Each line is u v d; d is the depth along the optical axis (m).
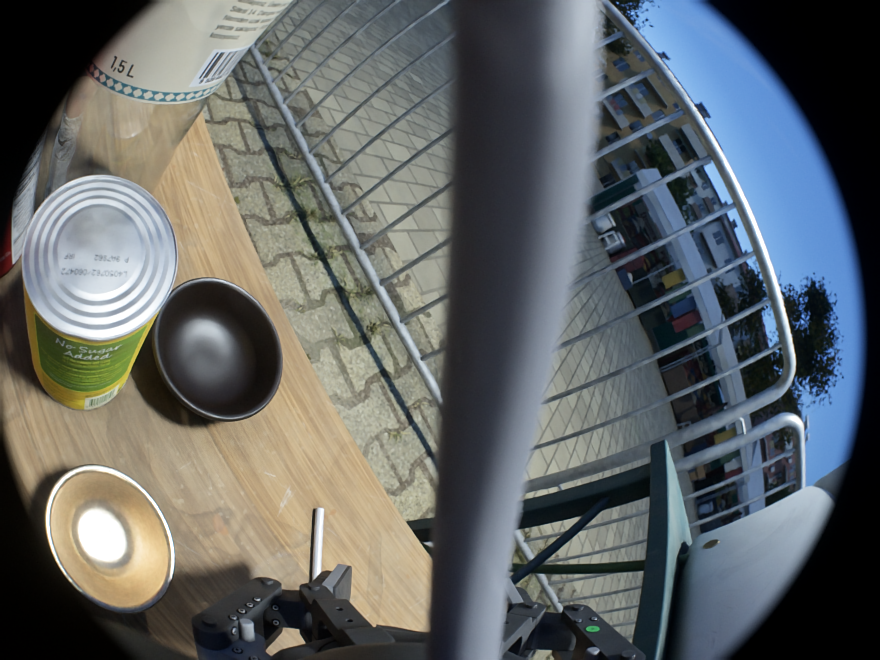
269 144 1.181
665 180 0.698
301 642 0.192
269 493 0.233
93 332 0.099
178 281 0.235
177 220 0.246
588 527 1.030
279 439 0.257
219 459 0.215
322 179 1.082
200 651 0.072
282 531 0.227
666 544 0.336
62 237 0.093
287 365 0.288
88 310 0.099
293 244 1.116
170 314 0.200
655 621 0.245
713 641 0.189
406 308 1.444
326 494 0.267
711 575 0.274
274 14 0.109
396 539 0.297
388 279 1.084
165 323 0.195
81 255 0.100
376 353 1.226
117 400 0.173
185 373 0.211
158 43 0.082
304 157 1.079
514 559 1.339
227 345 0.243
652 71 0.616
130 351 0.131
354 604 0.238
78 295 0.096
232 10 0.087
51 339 0.091
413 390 1.293
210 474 0.206
